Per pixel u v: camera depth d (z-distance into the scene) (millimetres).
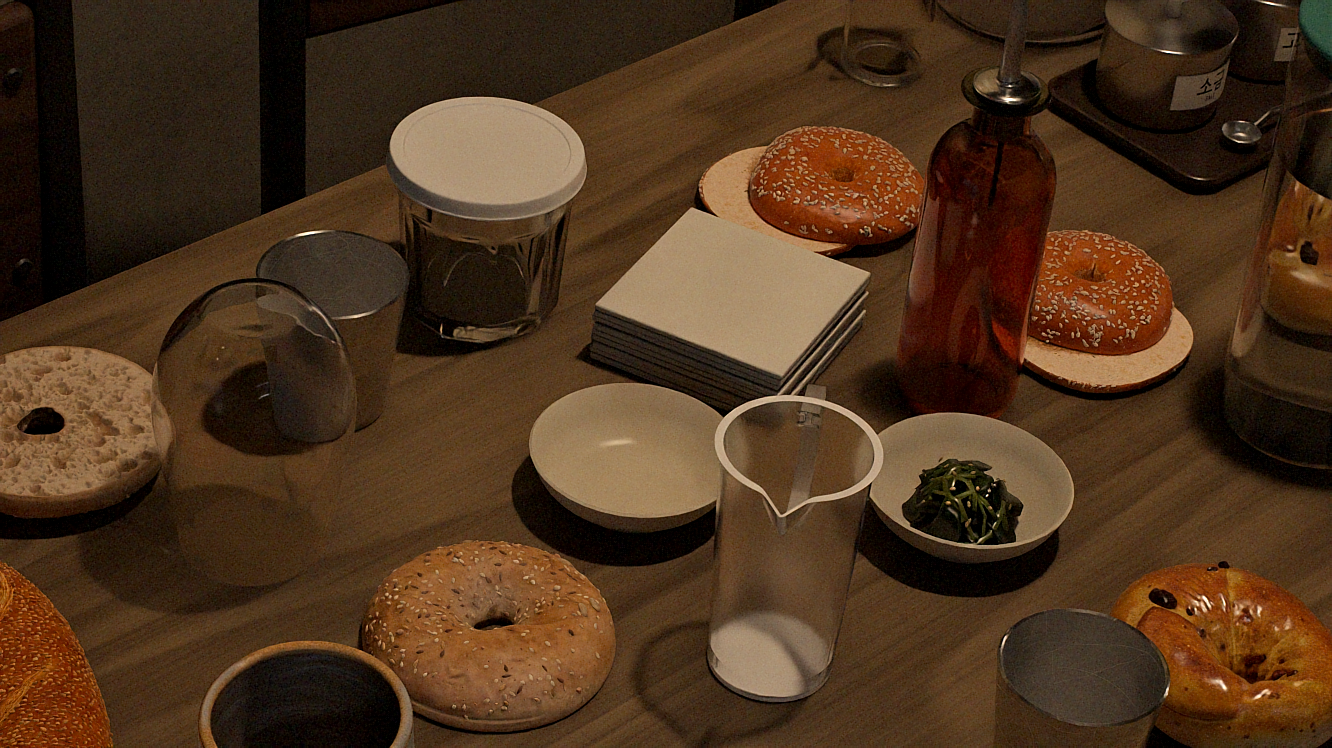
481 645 1347
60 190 1597
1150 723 1279
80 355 1482
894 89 1784
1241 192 1728
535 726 1342
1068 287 1586
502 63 2310
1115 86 1757
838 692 1377
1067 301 1579
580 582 1390
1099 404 1561
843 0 1859
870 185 1651
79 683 1294
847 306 1559
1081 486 1508
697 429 1489
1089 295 1583
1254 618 1386
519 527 1448
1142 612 1382
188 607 1385
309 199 1647
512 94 2336
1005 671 1310
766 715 1361
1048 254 1613
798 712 1365
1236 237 1692
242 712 1211
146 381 1469
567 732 1342
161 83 2085
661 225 1655
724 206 1658
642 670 1378
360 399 1479
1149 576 1407
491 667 1338
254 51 2129
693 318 1532
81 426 1444
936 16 1853
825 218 1635
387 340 1466
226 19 2096
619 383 1494
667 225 1655
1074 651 1327
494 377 1537
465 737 1335
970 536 1450
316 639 1376
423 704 1339
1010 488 1489
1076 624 1320
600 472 1476
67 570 1398
